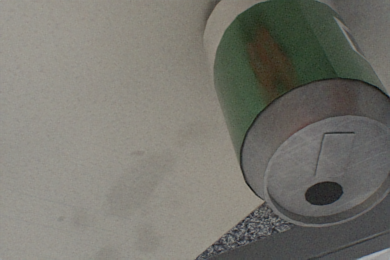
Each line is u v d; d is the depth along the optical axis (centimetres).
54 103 39.9
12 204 43.4
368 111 29.1
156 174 43.8
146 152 42.7
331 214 32.0
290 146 29.4
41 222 44.5
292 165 30.0
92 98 40.1
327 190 31.1
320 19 33.1
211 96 41.2
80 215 44.7
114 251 46.8
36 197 43.4
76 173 42.8
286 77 29.9
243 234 153.9
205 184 44.8
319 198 31.3
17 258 45.9
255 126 29.9
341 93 29.1
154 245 47.1
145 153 42.8
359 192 31.5
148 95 40.5
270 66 30.9
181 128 42.2
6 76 38.5
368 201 31.6
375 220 59.1
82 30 37.7
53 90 39.4
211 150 43.4
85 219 44.9
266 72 30.8
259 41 32.4
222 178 44.8
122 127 41.5
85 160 42.4
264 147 29.6
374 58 41.5
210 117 42.0
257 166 30.1
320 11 33.8
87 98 40.0
